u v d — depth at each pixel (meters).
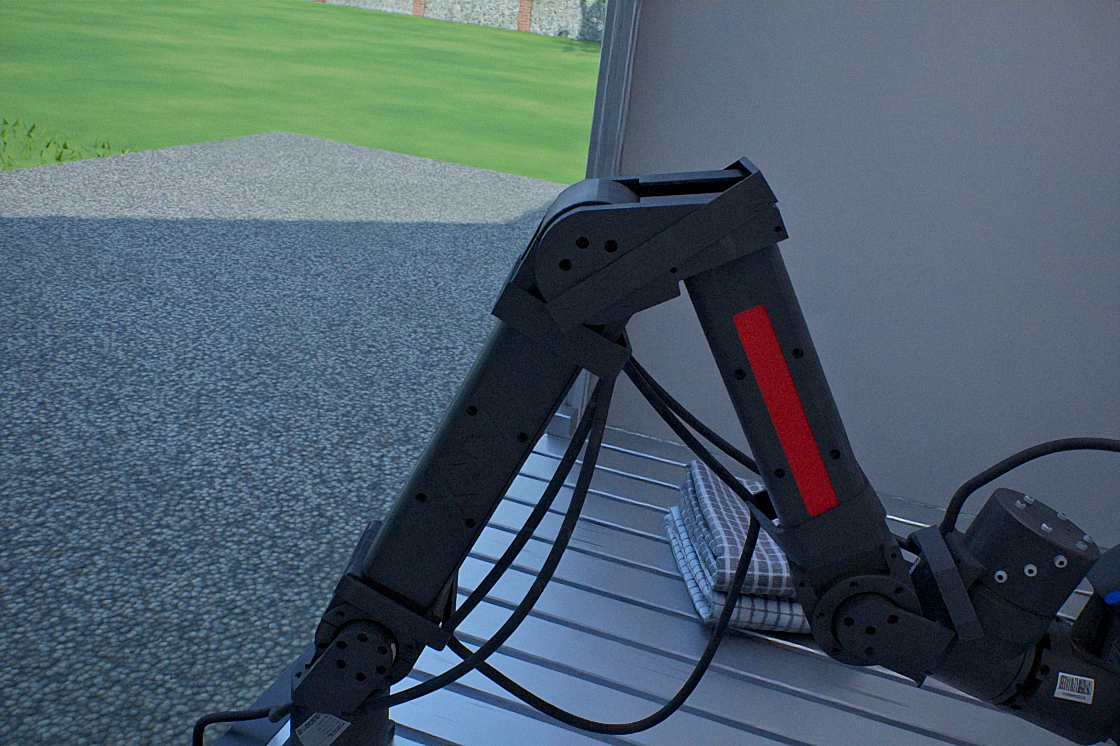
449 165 6.896
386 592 0.557
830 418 0.500
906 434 1.036
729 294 0.479
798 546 0.526
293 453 2.669
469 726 0.661
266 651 1.905
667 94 1.003
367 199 5.611
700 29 0.973
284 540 2.270
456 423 0.513
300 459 2.642
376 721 0.600
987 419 1.005
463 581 0.817
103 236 4.328
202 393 2.952
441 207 5.647
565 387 0.503
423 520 0.536
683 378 1.096
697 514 0.844
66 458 2.499
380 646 0.556
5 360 3.004
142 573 2.089
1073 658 0.552
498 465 0.521
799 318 0.484
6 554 2.094
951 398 1.010
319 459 2.654
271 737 0.634
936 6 0.901
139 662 1.834
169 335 3.349
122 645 1.872
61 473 2.428
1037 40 0.885
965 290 0.972
